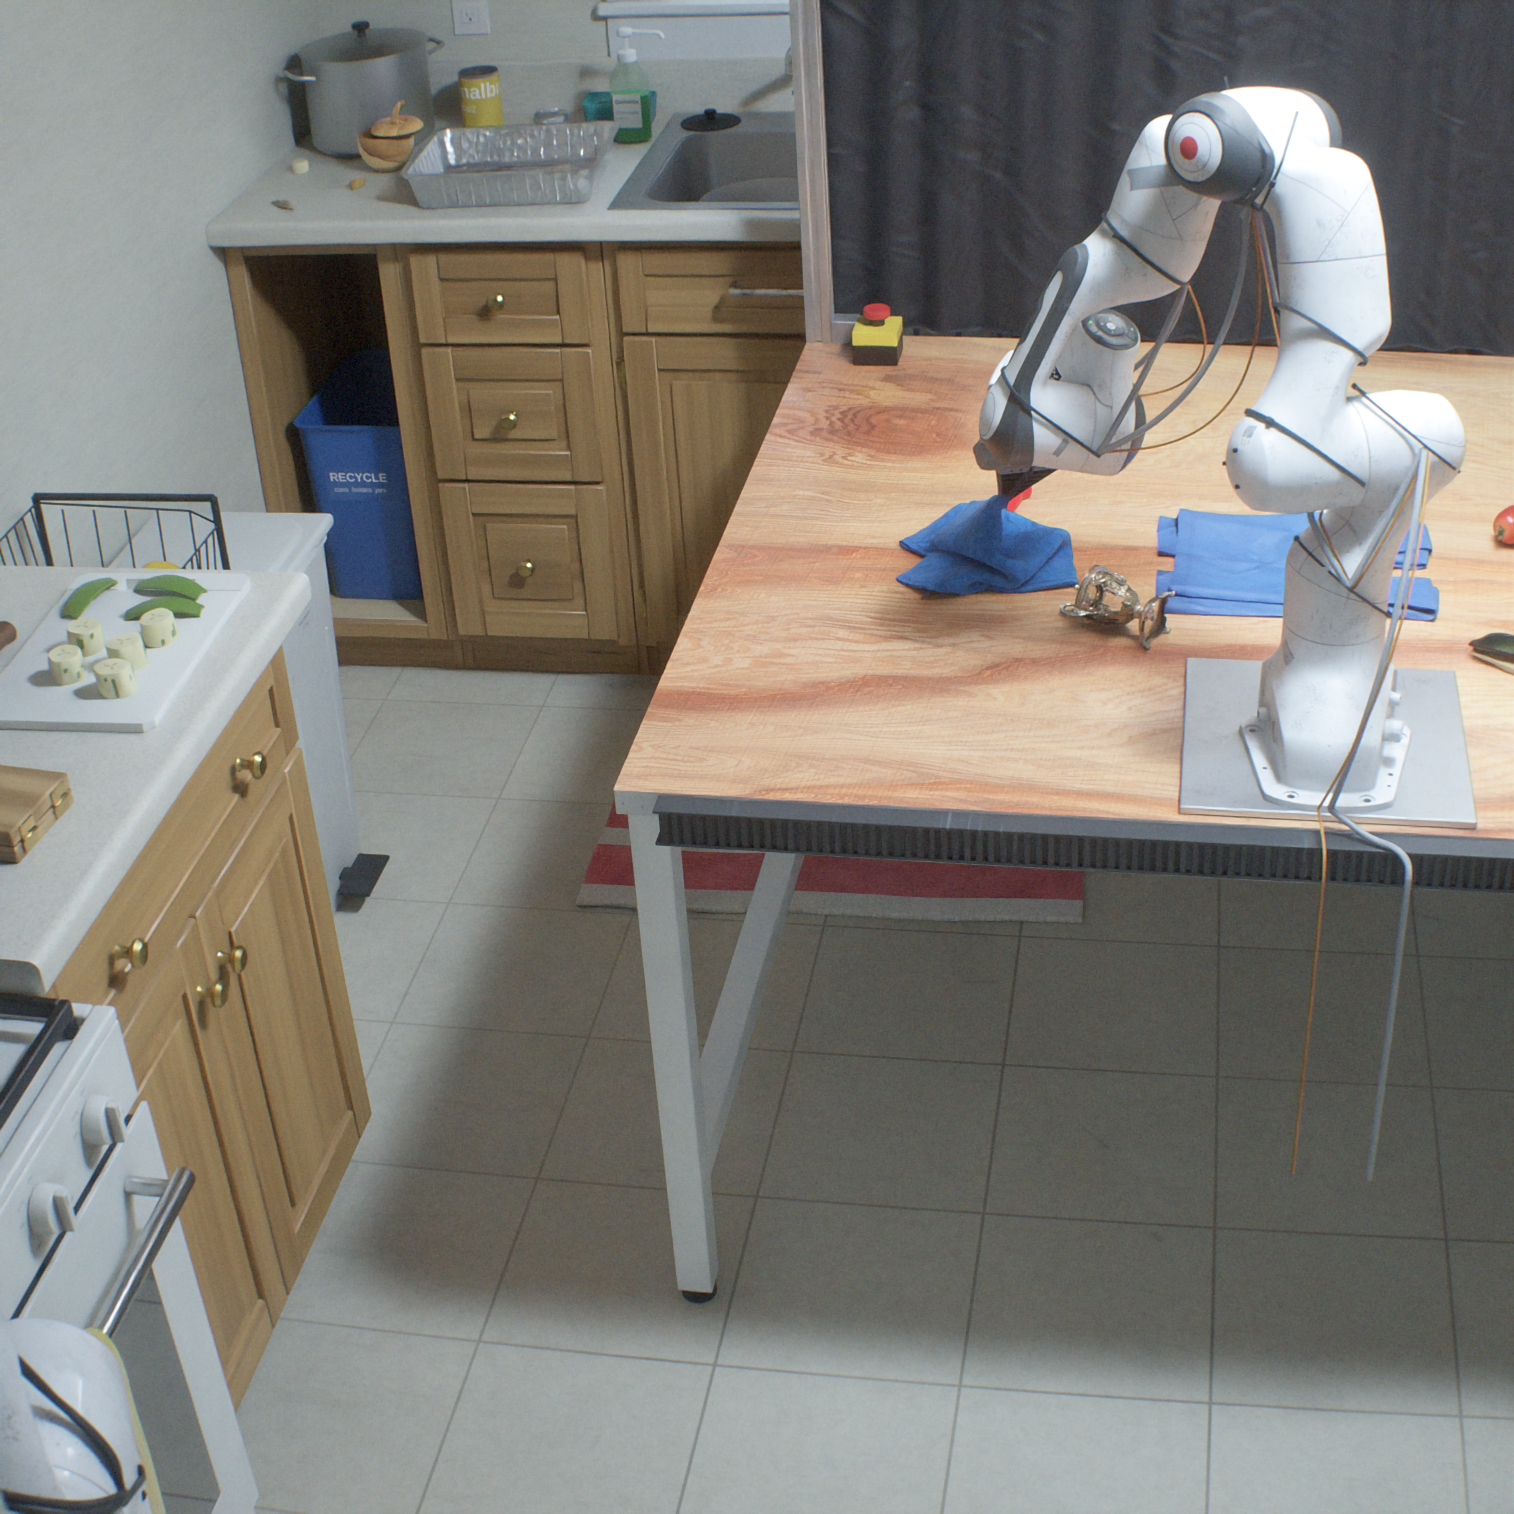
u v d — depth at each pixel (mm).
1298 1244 2868
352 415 4355
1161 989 3336
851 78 3324
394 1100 3224
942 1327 2791
